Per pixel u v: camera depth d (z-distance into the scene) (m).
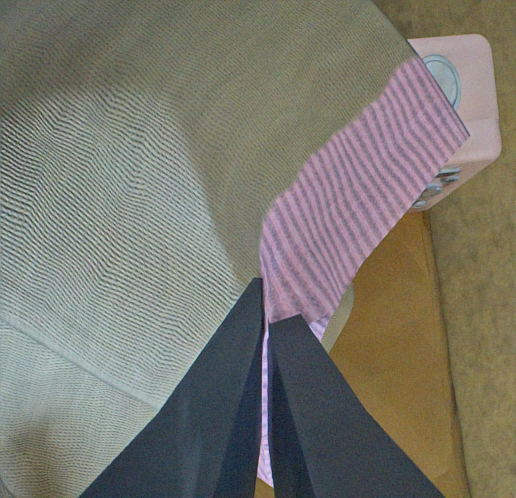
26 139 0.121
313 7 0.137
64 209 0.123
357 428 0.090
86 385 0.151
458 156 0.146
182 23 0.127
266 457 0.123
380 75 0.136
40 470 0.156
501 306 0.210
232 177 0.120
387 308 0.200
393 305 0.201
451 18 0.208
